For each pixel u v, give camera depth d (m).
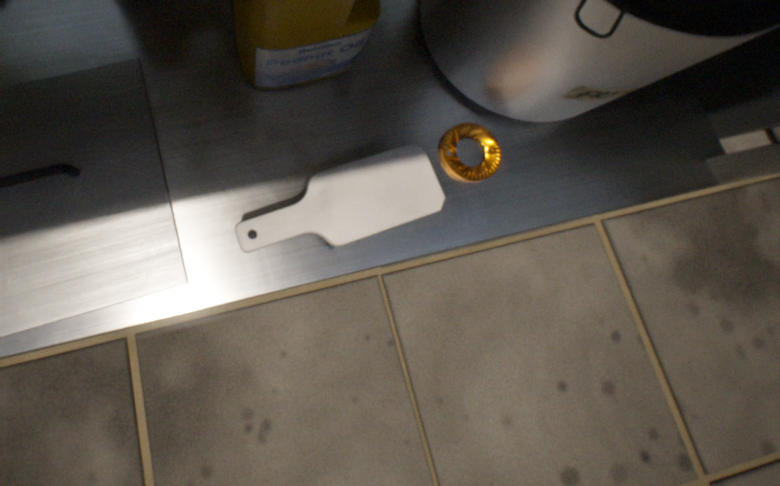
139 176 0.559
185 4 0.636
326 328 0.715
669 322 0.751
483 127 0.604
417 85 0.624
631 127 0.626
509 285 0.751
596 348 0.732
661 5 0.588
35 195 0.544
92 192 0.550
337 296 0.729
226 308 0.721
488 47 0.516
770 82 0.611
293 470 0.658
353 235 0.493
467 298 0.741
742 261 0.788
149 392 0.674
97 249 0.532
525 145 0.609
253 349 0.699
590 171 0.604
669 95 0.644
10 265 0.521
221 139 0.584
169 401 0.672
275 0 0.395
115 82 0.590
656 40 0.391
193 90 0.601
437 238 0.566
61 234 0.534
